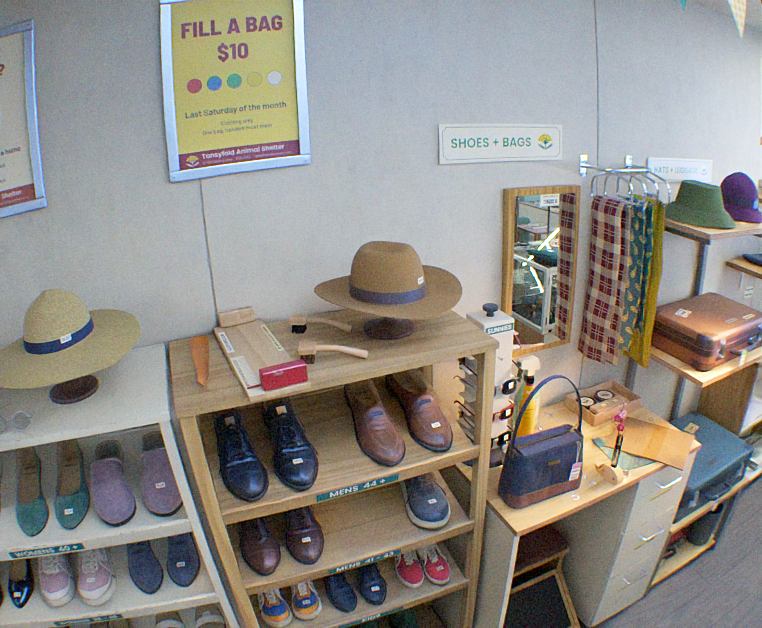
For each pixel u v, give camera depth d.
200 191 1.221
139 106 1.084
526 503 1.397
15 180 1.014
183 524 1.082
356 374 1.111
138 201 1.163
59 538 1.009
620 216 1.506
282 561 1.313
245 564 1.293
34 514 1.018
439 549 1.591
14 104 0.949
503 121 1.451
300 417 1.411
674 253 1.923
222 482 1.212
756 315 1.735
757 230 1.555
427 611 1.985
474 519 1.428
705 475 1.799
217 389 1.063
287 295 1.395
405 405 1.426
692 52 1.632
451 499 1.517
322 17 1.166
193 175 1.184
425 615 1.955
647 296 1.727
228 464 1.202
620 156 1.656
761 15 1.477
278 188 1.287
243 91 1.164
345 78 1.247
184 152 1.163
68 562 1.189
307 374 1.055
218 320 1.351
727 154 1.880
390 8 1.216
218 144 1.188
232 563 1.171
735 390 2.119
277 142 1.241
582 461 1.424
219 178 1.222
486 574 1.543
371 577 1.504
